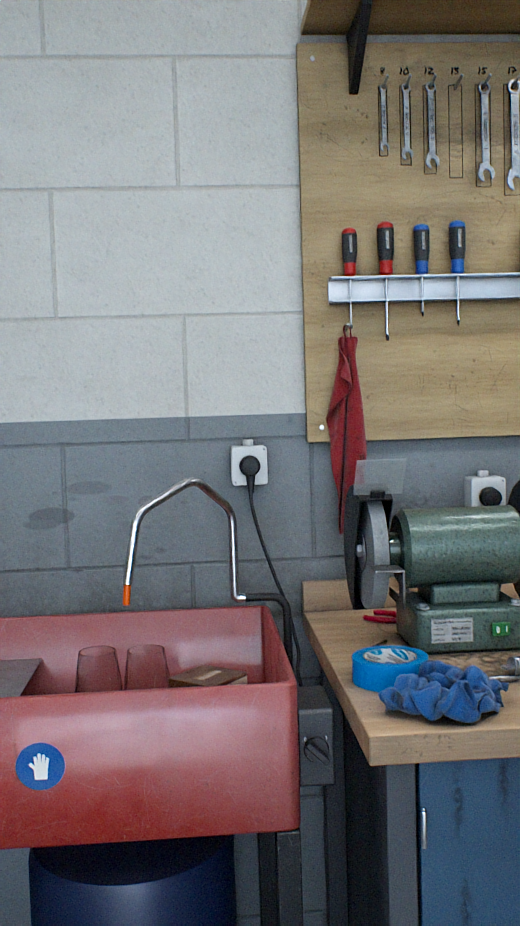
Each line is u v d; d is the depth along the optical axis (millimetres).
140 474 1812
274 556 1843
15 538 1802
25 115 1748
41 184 1759
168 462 1814
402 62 1775
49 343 1781
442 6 1664
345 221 1788
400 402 1821
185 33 1759
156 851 1514
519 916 1212
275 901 1807
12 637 1759
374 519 1468
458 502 1863
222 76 1770
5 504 1796
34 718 1272
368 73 1772
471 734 1147
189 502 1823
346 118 1775
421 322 1813
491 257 1814
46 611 1817
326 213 1785
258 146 1784
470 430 1836
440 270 1809
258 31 1769
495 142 1799
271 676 1643
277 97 1780
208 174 1781
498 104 1794
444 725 1166
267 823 1307
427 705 1175
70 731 1277
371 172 1785
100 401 1796
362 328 1806
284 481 1834
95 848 1530
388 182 1789
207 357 1805
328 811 1805
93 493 1807
